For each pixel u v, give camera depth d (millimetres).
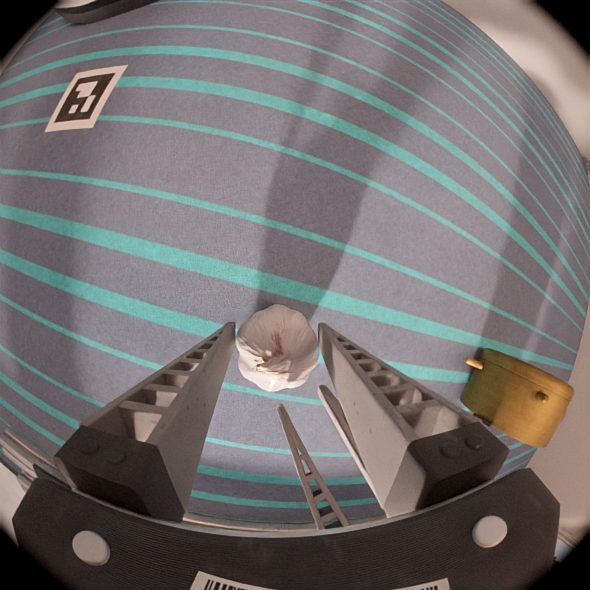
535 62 163
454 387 217
